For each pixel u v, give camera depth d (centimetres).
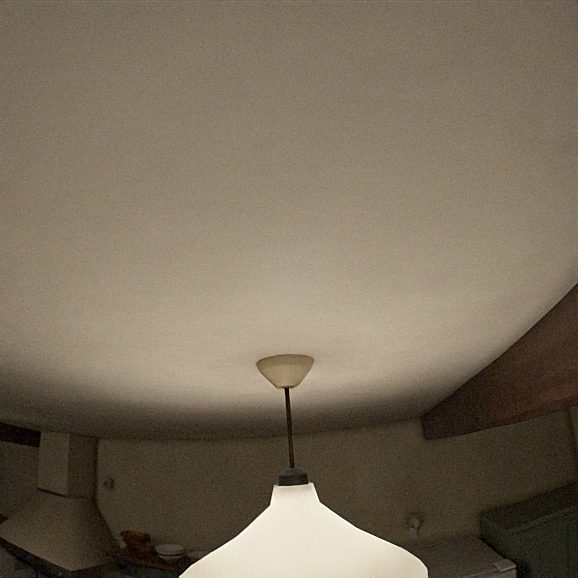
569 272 27.7
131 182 15.6
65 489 168.2
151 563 139.4
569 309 32.4
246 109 12.7
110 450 201.3
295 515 32.7
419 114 13.1
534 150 14.6
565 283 30.0
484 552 98.7
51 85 10.3
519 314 37.0
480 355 53.7
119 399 67.4
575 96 11.2
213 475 179.3
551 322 36.9
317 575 24.7
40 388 59.6
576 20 7.8
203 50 10.3
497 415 58.5
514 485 134.6
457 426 90.8
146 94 11.6
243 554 29.0
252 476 174.2
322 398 74.5
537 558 85.1
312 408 88.4
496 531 107.3
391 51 10.6
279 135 14.0
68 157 13.6
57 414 99.2
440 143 14.6
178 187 16.3
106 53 9.7
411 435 163.4
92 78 10.5
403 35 10.0
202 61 10.7
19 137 12.0
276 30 9.9
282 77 11.6
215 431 141.7
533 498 124.4
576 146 13.9
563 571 76.6
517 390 48.7
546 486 127.8
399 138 14.3
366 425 170.5
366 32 10.0
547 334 38.2
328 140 14.4
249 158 15.1
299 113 13.1
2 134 11.5
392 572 25.6
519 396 47.9
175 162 14.8
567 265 26.3
